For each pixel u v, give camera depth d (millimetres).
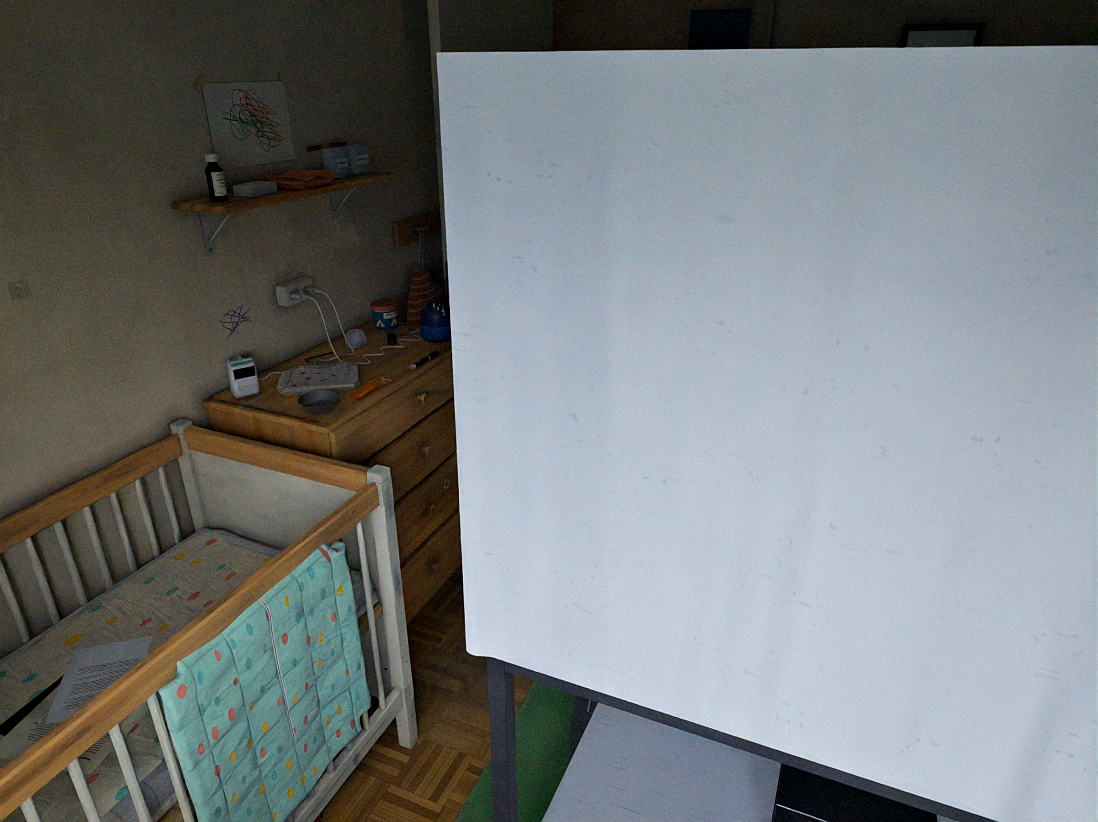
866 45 2507
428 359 2245
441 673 2294
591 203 823
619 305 849
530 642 1148
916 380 751
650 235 814
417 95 2676
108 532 1812
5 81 1435
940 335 724
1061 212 655
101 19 1585
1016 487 765
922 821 1348
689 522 935
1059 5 2267
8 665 1514
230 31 1892
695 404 869
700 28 4161
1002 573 807
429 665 2325
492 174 862
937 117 663
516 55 801
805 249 746
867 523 838
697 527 937
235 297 2055
